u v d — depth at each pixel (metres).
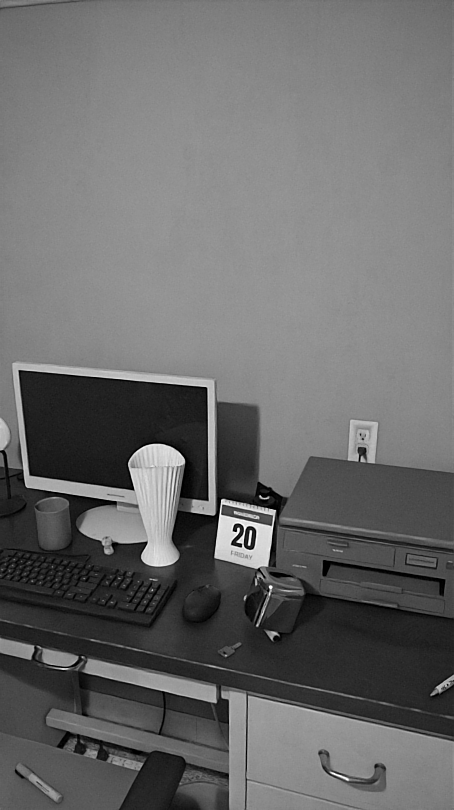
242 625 1.275
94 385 1.514
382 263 1.538
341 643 1.225
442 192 1.453
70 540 1.558
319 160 1.508
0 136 1.723
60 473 1.622
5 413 2.003
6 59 1.653
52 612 1.313
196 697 1.242
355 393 1.656
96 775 1.440
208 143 1.570
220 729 2.023
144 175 1.641
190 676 1.190
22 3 1.585
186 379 1.435
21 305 1.866
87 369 1.503
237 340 1.705
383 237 1.519
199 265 1.672
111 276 1.755
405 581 1.323
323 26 1.419
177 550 1.515
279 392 1.716
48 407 1.571
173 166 1.613
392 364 1.605
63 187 1.716
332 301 1.601
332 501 1.396
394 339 1.585
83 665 1.304
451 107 1.396
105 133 1.637
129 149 1.632
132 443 1.532
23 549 1.530
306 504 1.384
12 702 1.812
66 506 1.563
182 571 1.452
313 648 1.212
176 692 1.253
